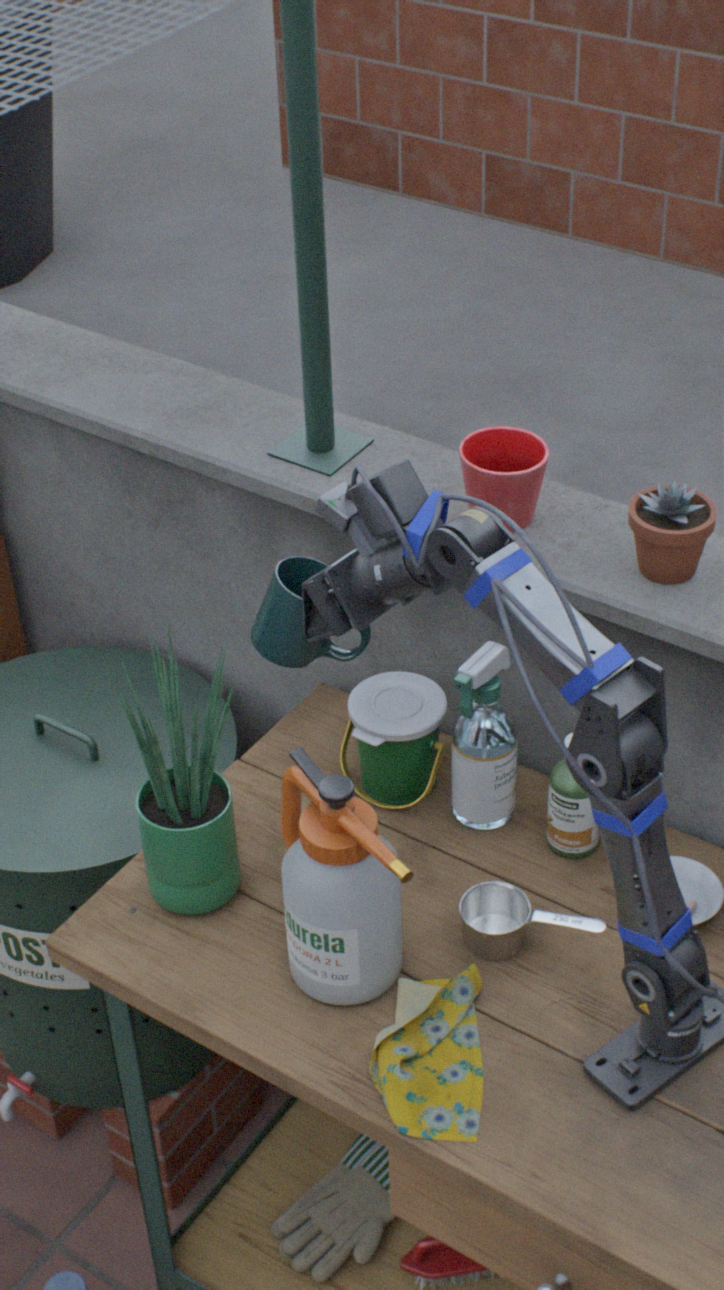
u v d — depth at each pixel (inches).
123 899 81.55
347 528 71.66
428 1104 71.63
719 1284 65.00
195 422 92.08
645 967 69.89
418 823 84.77
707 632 76.51
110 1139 107.19
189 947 79.06
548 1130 70.62
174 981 77.52
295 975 76.47
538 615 65.79
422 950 78.38
